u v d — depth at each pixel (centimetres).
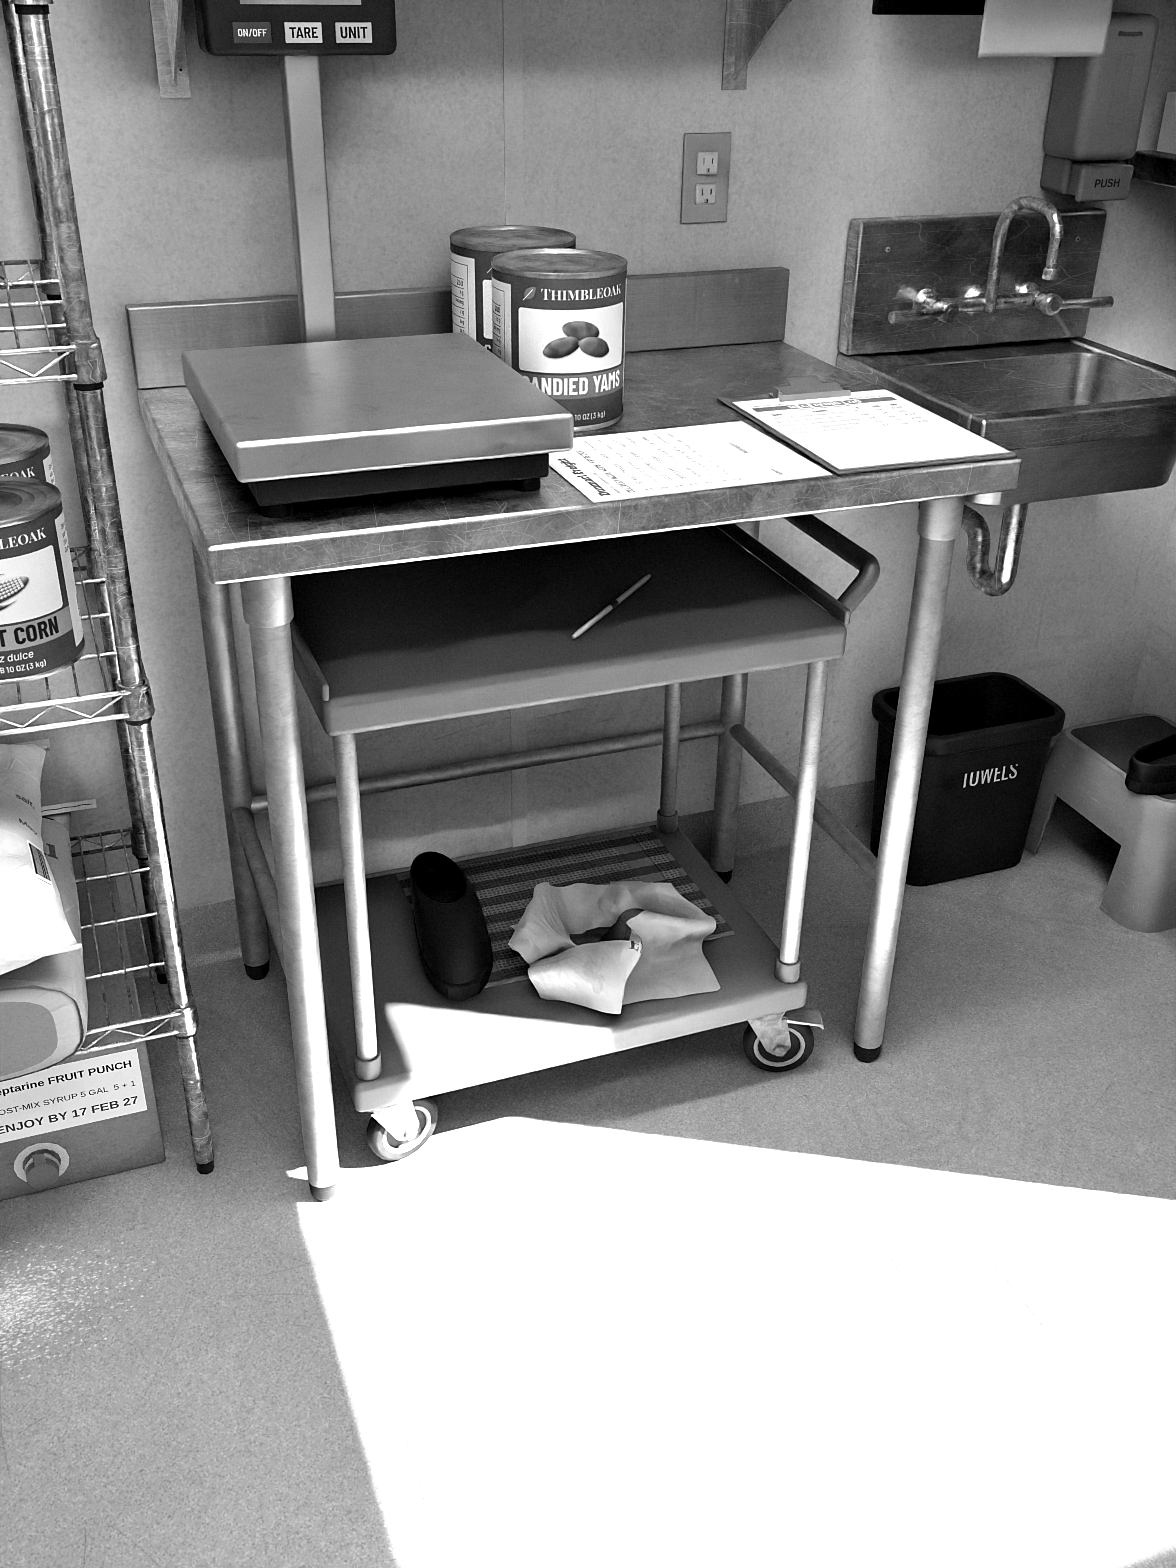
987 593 230.2
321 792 216.8
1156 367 217.1
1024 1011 224.2
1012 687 256.9
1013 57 210.6
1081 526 255.3
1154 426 201.2
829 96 203.6
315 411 147.9
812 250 213.4
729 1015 198.3
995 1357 168.9
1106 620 267.7
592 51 189.6
